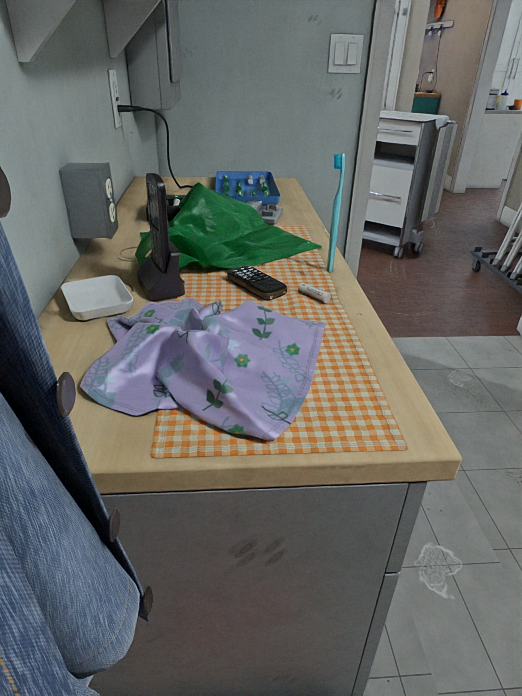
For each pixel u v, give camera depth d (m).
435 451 0.421
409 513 0.453
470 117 4.592
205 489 0.413
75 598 0.215
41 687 0.151
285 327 0.562
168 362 0.495
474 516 1.463
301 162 1.845
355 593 0.517
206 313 0.589
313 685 0.627
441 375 2.109
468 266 3.223
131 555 0.454
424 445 0.427
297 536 0.457
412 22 3.180
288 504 0.431
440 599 1.236
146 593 0.324
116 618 0.248
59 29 0.719
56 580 0.202
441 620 1.190
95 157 0.909
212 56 1.638
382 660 1.108
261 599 0.510
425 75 5.585
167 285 0.654
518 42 6.037
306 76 1.690
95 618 0.231
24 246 0.578
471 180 5.138
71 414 0.452
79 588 0.217
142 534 0.439
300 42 1.634
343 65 1.676
